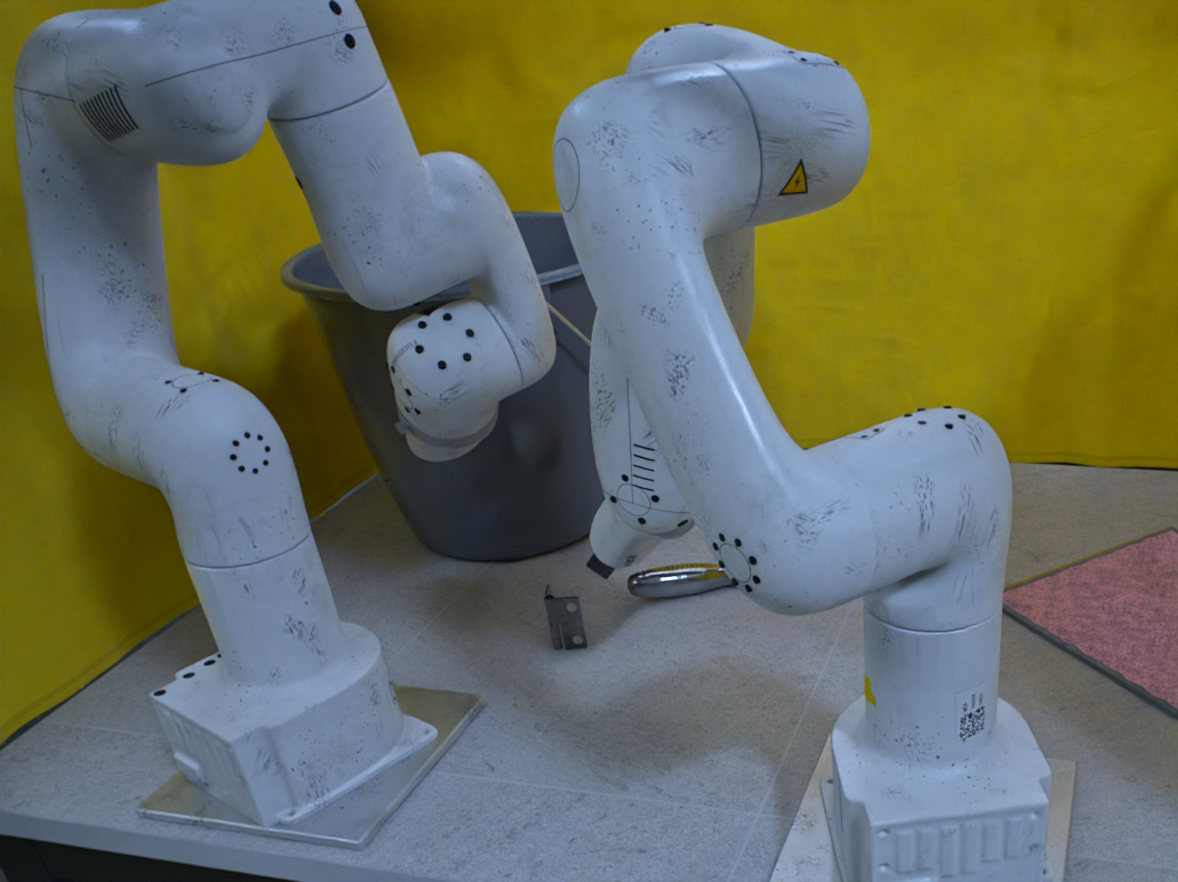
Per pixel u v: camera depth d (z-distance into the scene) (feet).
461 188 2.546
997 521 2.016
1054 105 3.553
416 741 2.829
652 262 1.736
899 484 1.866
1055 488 3.996
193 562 2.440
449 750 2.868
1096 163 3.617
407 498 3.592
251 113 2.165
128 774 2.844
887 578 1.921
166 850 2.672
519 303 2.735
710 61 1.884
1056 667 3.059
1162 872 2.397
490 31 3.854
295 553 2.499
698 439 1.779
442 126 4.053
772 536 1.779
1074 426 4.098
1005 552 2.078
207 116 2.095
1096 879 2.388
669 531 2.758
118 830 2.675
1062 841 2.448
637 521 2.522
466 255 2.602
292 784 2.585
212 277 3.521
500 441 3.392
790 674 3.088
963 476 1.934
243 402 2.335
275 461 2.397
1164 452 4.075
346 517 4.057
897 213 3.834
